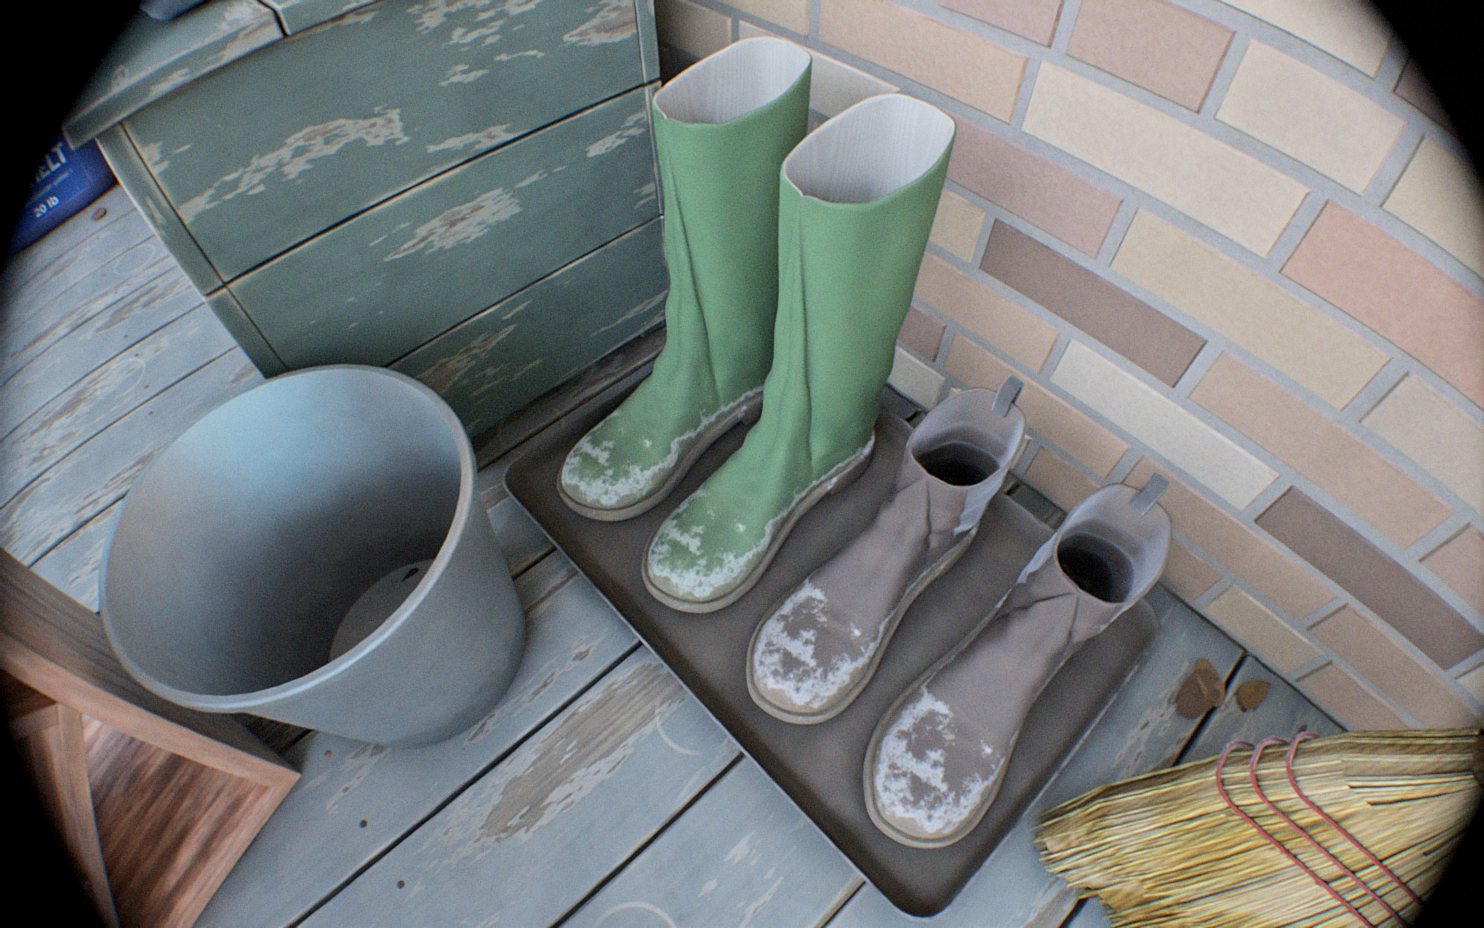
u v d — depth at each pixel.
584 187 0.621
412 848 0.528
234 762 0.478
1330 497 0.482
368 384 0.493
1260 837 0.351
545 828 0.540
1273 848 0.347
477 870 0.521
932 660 0.618
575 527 0.694
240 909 0.492
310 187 0.449
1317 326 0.419
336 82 0.417
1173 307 0.497
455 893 0.511
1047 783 0.538
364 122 0.448
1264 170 0.389
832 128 0.457
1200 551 0.613
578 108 0.563
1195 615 0.646
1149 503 0.488
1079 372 0.598
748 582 0.640
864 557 0.578
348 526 0.599
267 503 0.528
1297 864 0.335
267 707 0.353
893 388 0.815
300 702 0.378
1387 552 0.467
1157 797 0.408
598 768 0.568
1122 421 0.593
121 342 0.858
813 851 0.534
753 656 0.593
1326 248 0.387
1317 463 0.474
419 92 0.462
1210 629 0.637
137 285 0.927
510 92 0.511
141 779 0.526
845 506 0.709
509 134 0.534
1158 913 0.443
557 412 0.782
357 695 0.406
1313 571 0.529
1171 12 0.372
